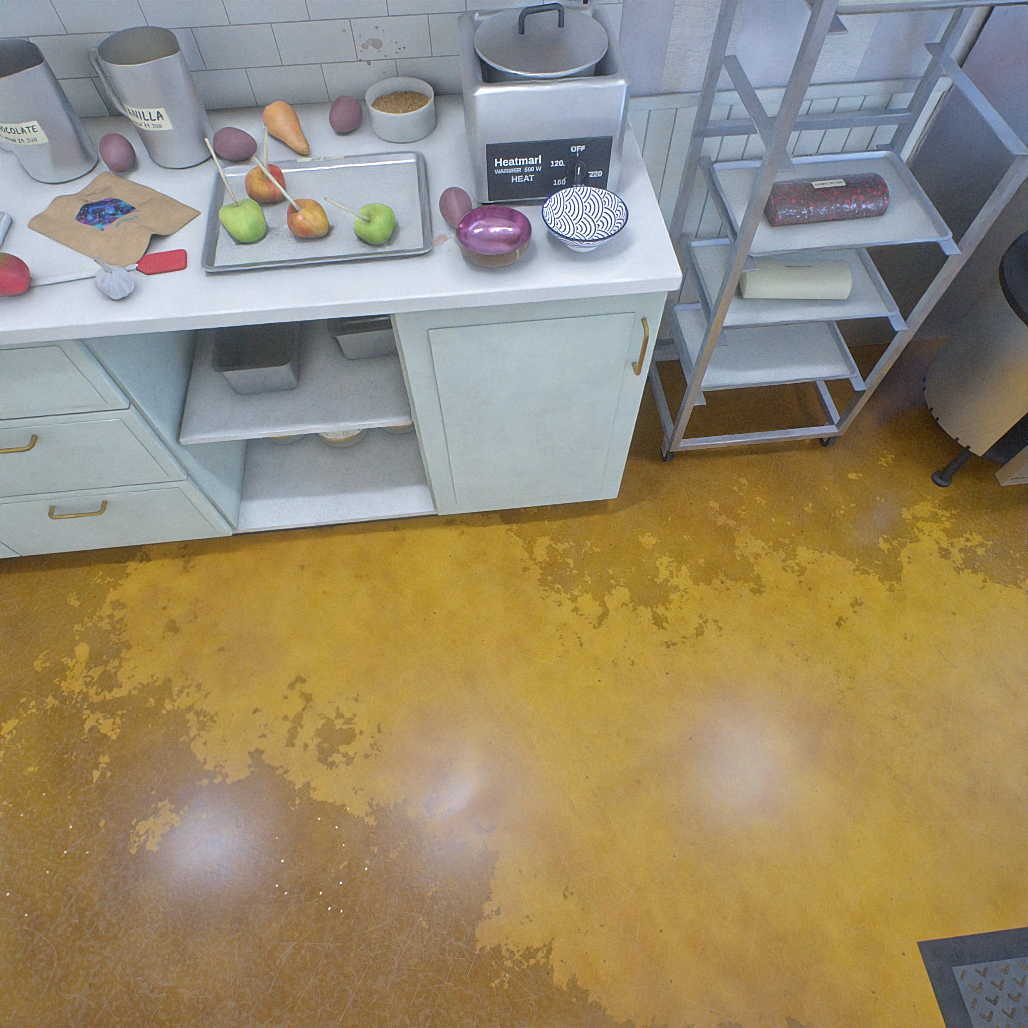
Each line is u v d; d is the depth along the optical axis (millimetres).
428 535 1906
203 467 1600
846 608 1792
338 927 1428
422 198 1230
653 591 1817
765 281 1612
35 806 1549
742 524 1922
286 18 1269
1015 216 1864
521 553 1876
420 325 1198
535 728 1636
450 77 1393
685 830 1521
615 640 1748
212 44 1293
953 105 1559
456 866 1486
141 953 1406
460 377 1325
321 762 1597
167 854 1499
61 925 1431
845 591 1816
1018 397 1666
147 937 1420
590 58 1074
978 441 1819
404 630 1763
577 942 1414
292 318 1126
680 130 1550
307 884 1469
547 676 1700
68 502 1548
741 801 1552
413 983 1379
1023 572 1844
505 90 1052
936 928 1425
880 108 1558
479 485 1682
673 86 1467
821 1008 1356
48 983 1380
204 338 1615
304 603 1802
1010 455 1833
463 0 1276
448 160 1305
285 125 1287
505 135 1111
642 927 1427
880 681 1692
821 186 1423
